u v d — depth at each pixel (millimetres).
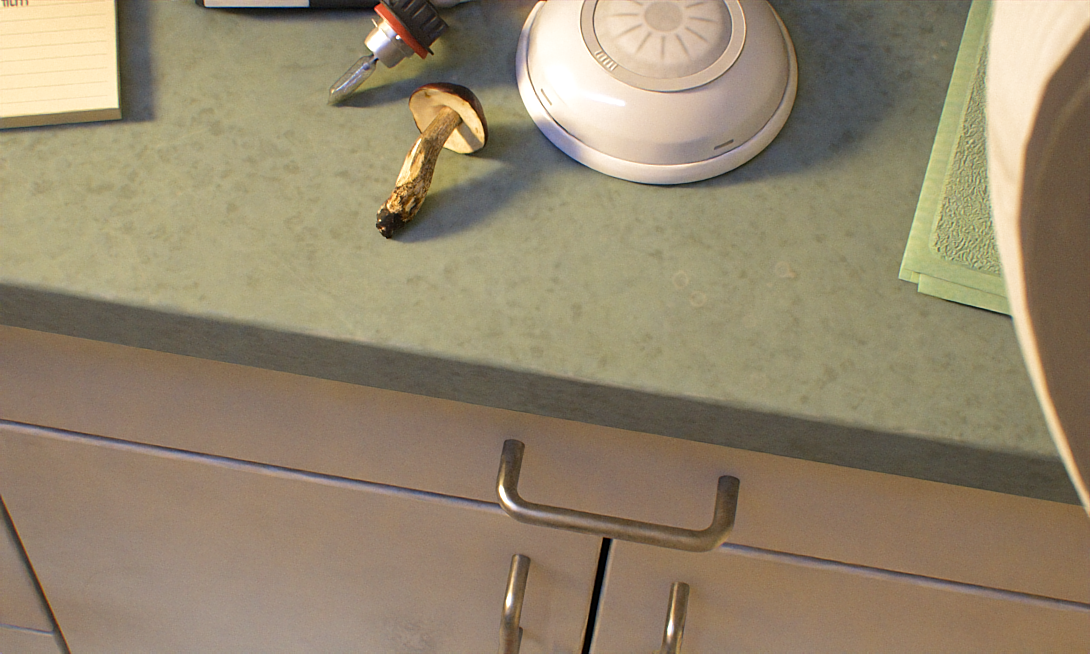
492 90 848
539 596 1038
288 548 1038
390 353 790
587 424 862
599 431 866
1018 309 163
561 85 824
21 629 1220
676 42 819
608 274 806
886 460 799
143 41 852
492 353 785
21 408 943
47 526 1066
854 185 833
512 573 991
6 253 797
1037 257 147
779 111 837
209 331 799
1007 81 151
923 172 837
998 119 155
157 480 990
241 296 793
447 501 958
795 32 871
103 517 1042
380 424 895
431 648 1130
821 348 793
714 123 817
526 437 883
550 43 832
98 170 819
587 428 866
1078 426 151
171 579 1104
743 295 804
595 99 817
